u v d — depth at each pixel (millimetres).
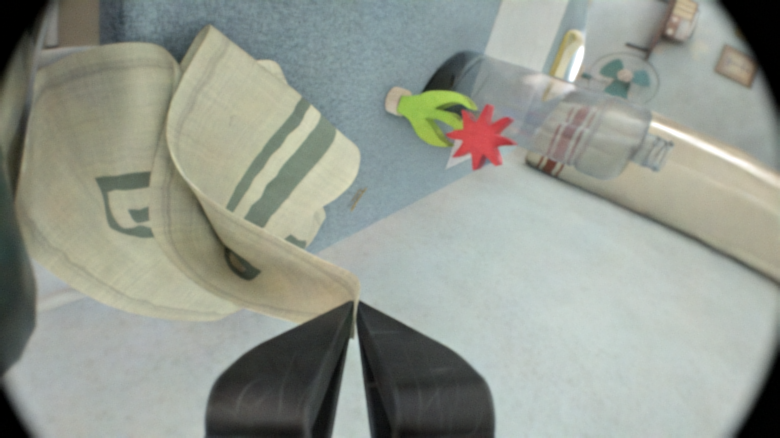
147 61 118
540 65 557
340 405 248
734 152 1496
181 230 145
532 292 418
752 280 613
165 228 136
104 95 120
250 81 144
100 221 150
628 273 514
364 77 224
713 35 1778
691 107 2009
